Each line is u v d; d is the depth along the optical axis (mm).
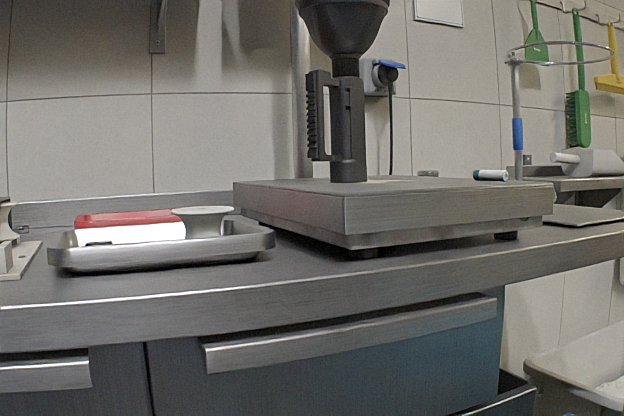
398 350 546
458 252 562
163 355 448
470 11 1249
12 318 366
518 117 924
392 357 544
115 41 928
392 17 1159
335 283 476
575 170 1287
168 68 975
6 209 615
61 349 411
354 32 641
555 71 1390
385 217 518
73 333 387
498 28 1290
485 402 624
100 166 940
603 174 1264
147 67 959
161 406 450
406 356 551
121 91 943
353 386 528
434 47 1210
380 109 1164
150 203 967
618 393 1275
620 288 1612
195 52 993
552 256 591
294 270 500
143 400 443
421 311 520
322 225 547
